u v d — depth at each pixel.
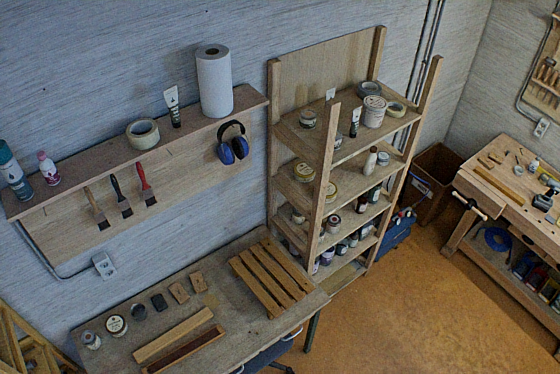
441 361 2.394
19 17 0.833
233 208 1.942
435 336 2.522
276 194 2.035
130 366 1.597
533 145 2.551
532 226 2.121
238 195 1.902
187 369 1.609
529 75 2.336
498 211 2.237
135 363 1.609
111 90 1.147
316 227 1.776
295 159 1.997
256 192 1.982
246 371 1.925
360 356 2.435
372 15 1.689
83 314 1.696
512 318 2.591
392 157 2.029
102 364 1.590
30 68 0.934
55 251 1.335
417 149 2.995
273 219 2.133
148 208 1.525
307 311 1.828
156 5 1.066
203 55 1.170
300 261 2.369
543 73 2.234
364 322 2.606
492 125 2.791
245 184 1.883
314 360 2.416
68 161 1.156
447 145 3.264
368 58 1.863
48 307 1.516
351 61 1.796
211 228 1.929
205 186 1.664
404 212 2.813
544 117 2.387
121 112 1.219
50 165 1.038
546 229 2.082
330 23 1.562
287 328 1.765
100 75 1.091
